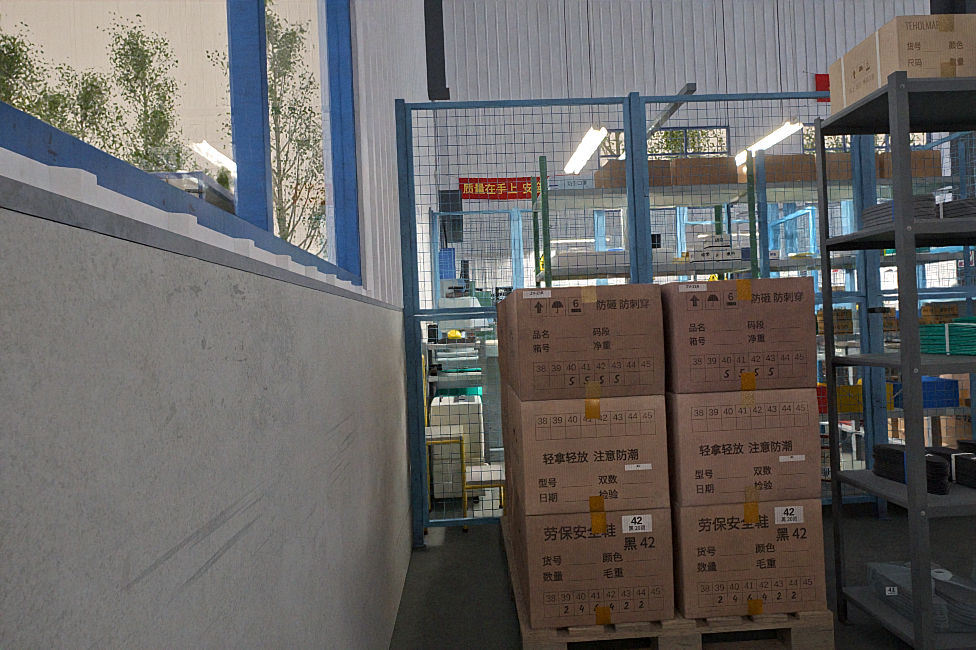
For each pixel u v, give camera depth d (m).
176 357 0.665
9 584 0.412
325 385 1.361
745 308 1.985
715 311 1.980
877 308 2.089
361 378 1.832
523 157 11.719
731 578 1.979
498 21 11.738
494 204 11.689
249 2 1.148
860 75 2.021
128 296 0.575
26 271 0.441
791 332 1.991
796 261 3.330
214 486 0.749
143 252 0.605
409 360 3.166
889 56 1.878
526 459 1.949
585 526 1.960
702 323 1.978
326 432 1.351
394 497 2.493
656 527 1.969
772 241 6.271
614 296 1.970
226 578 0.773
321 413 1.312
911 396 1.797
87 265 0.514
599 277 3.581
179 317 0.676
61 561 0.465
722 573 1.978
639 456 1.965
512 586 2.484
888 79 1.833
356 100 2.145
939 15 1.841
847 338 3.289
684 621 1.961
